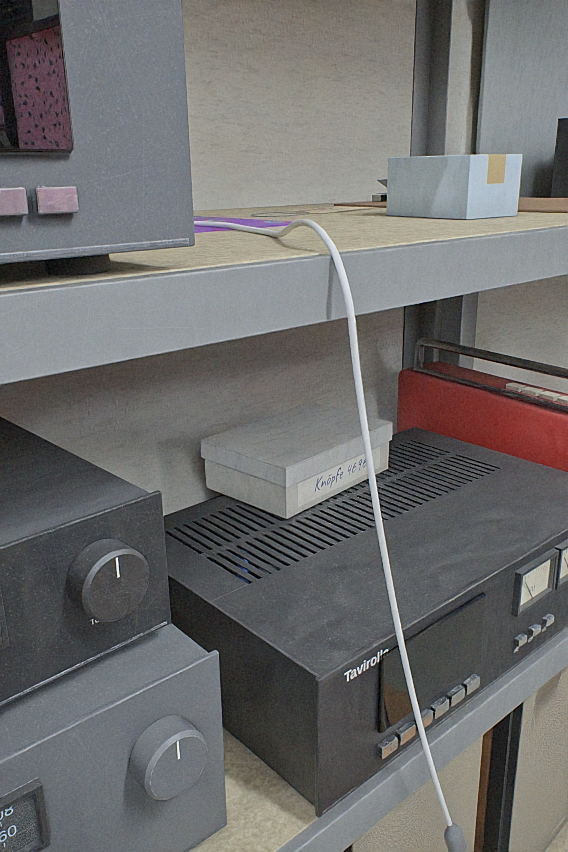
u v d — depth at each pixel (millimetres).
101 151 292
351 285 400
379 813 549
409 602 550
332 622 527
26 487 449
